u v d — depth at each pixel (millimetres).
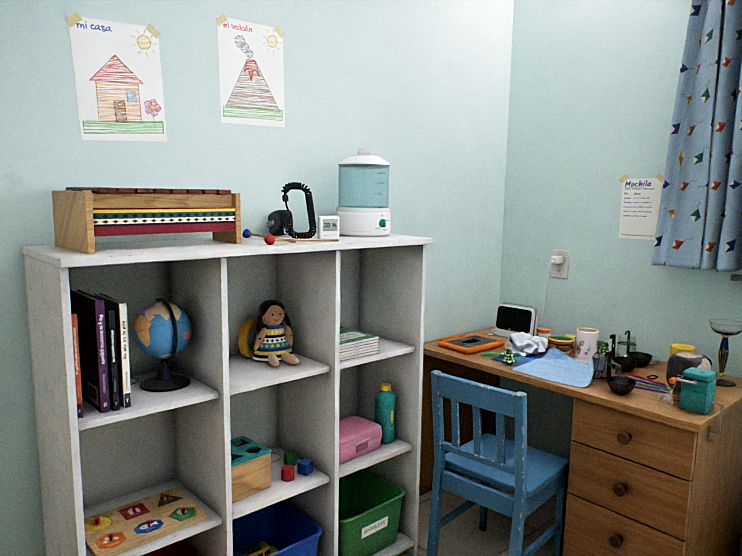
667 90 2015
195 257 1276
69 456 1189
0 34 1274
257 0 1666
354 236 1770
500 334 2419
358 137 1970
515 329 2371
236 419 1763
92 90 1408
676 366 1758
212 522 1438
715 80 1757
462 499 2328
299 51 1777
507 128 2504
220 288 1356
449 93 2239
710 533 1713
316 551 1682
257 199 1743
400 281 1873
